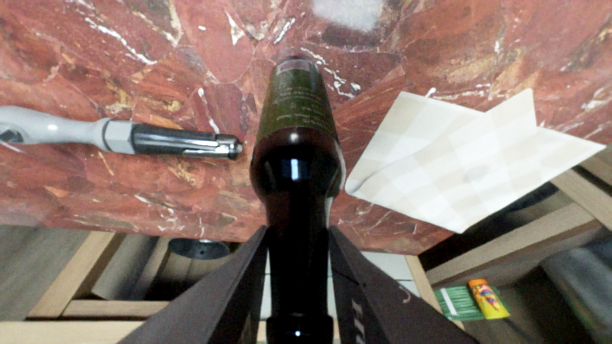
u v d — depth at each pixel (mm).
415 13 170
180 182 318
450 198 365
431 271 939
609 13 175
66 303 539
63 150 265
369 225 442
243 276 54
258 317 70
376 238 491
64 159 276
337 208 388
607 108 244
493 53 195
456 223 415
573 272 586
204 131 250
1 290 926
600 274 544
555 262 628
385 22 174
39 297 940
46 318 511
